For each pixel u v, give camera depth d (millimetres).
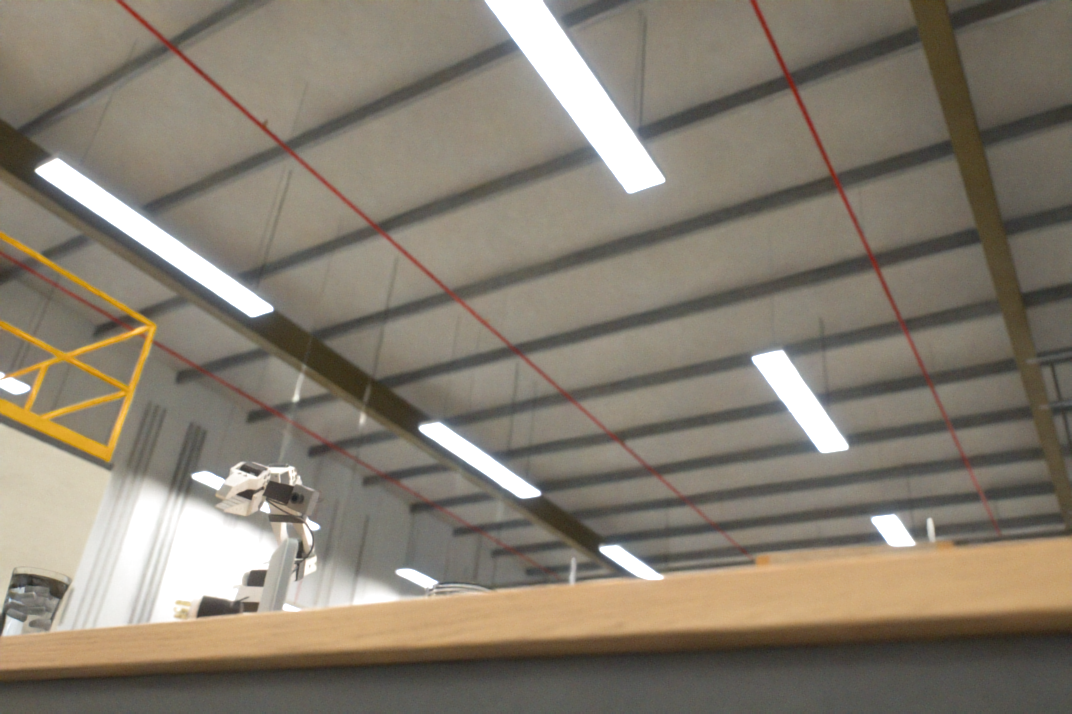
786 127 8782
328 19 8121
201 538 14207
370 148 9540
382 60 8482
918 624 565
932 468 14904
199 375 14047
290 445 16199
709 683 652
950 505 15948
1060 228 9709
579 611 685
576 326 12242
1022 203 9423
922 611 557
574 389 13809
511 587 19803
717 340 12247
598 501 17749
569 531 17989
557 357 13010
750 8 7645
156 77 8915
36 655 1038
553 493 17585
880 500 16520
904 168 8874
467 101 8841
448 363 13372
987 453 14501
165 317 12969
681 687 662
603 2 7643
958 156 7976
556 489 16931
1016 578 538
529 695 726
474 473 15565
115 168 10180
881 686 591
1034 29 7587
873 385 12880
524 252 10895
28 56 8818
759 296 10943
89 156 10038
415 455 16540
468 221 10468
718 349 12446
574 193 9886
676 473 15751
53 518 5519
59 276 12255
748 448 15091
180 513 13895
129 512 13230
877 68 8075
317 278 11764
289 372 14120
